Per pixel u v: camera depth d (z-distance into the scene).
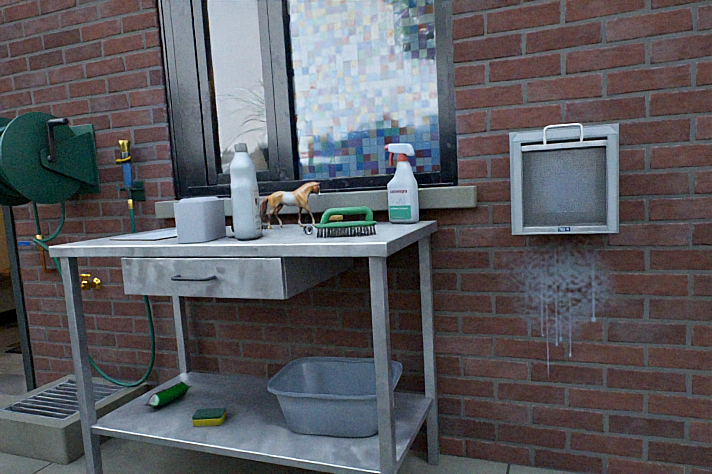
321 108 1.926
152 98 2.128
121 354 2.376
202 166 2.106
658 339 1.567
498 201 1.686
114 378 2.414
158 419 1.736
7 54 2.393
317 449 1.480
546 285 1.661
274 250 1.339
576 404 1.676
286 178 1.975
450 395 1.831
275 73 1.935
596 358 1.636
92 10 2.181
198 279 1.393
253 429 1.624
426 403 1.736
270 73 1.949
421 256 1.722
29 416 2.050
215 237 1.532
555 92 1.580
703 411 1.548
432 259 1.788
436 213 1.761
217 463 1.900
